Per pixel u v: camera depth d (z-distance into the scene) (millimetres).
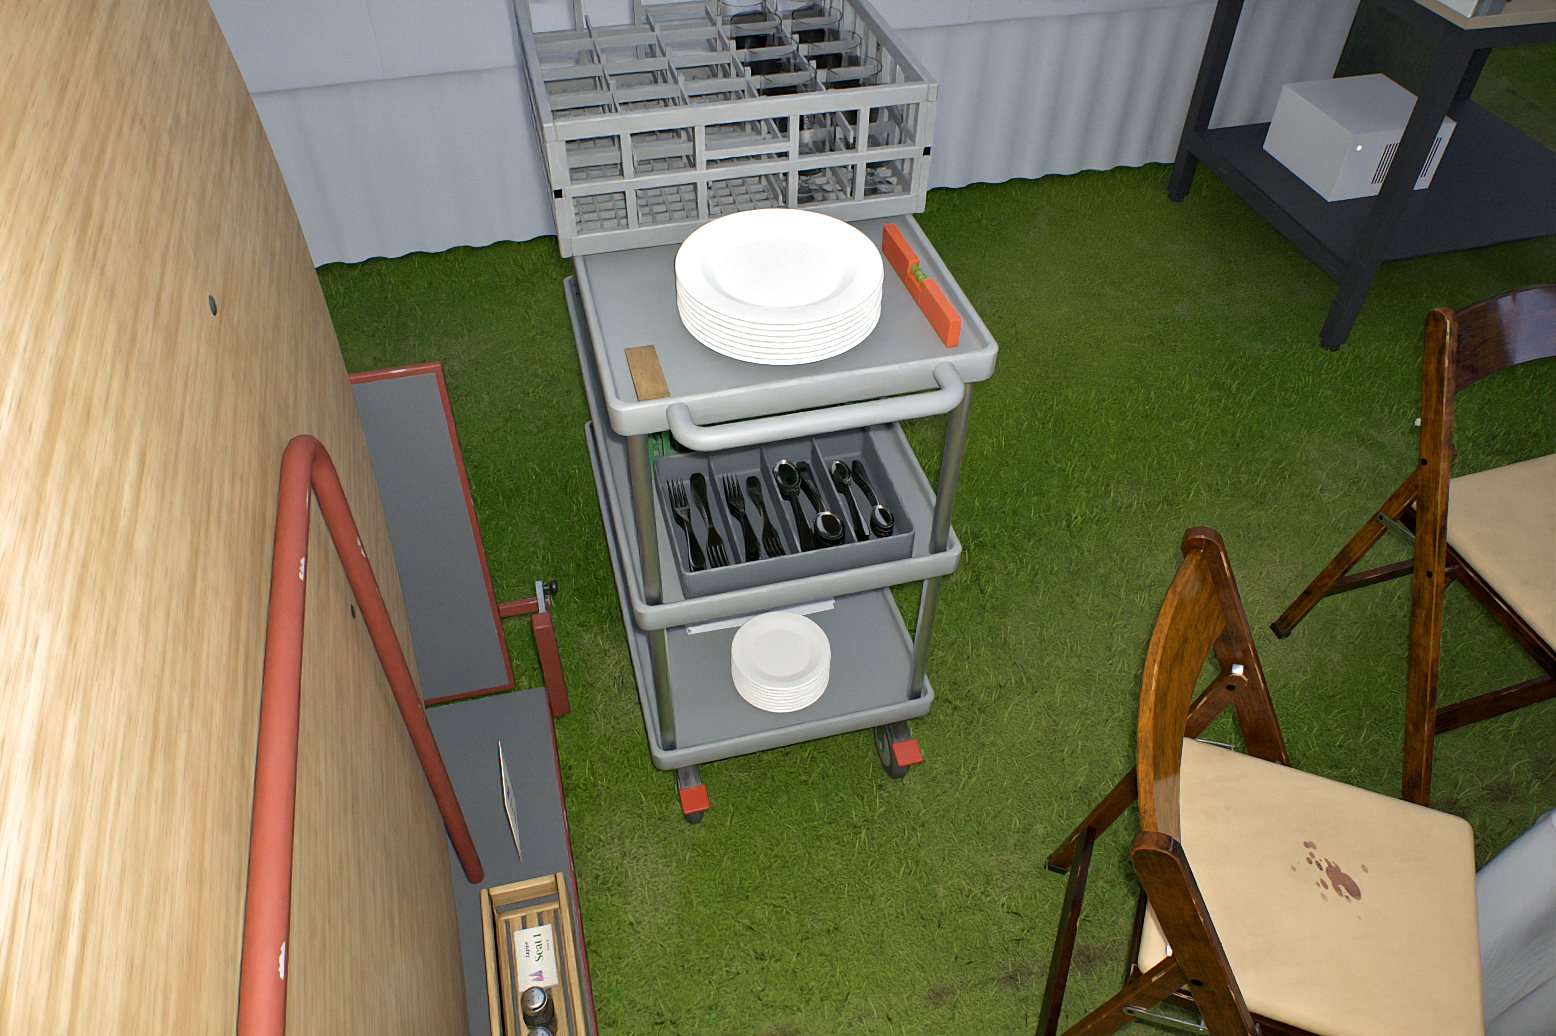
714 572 1495
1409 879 1336
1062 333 2913
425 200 3018
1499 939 1542
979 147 3354
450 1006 1327
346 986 895
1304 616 2130
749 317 1266
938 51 3091
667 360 1337
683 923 1775
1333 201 2952
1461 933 1289
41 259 567
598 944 1749
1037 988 1705
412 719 1300
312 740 932
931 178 3376
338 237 3031
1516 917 1517
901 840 1881
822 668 1793
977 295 3033
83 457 578
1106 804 1669
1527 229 2867
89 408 597
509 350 2838
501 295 3012
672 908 1792
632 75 1806
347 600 1170
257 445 924
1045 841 1875
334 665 1059
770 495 1664
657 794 1940
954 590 2279
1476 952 1275
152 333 716
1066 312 2981
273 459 968
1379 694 2102
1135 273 3119
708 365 1331
